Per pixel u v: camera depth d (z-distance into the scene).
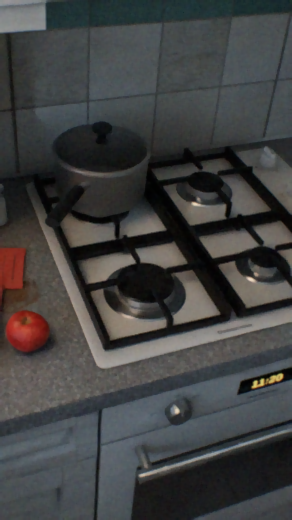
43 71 1.171
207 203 1.242
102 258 1.097
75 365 0.915
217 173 1.270
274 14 1.271
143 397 0.922
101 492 1.085
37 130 1.246
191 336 0.966
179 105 1.330
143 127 1.333
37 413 0.853
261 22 1.272
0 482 0.955
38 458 0.953
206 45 1.260
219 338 0.967
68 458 0.981
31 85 1.180
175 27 1.210
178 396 0.973
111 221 1.177
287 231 1.192
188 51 1.254
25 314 0.912
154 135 1.357
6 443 0.895
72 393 0.876
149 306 0.995
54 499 1.064
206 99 1.345
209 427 1.074
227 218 1.213
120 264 1.087
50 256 1.101
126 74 1.237
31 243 1.126
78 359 0.924
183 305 1.018
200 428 1.065
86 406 0.884
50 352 0.931
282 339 0.981
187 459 1.011
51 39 1.137
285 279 1.037
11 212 1.194
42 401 0.862
